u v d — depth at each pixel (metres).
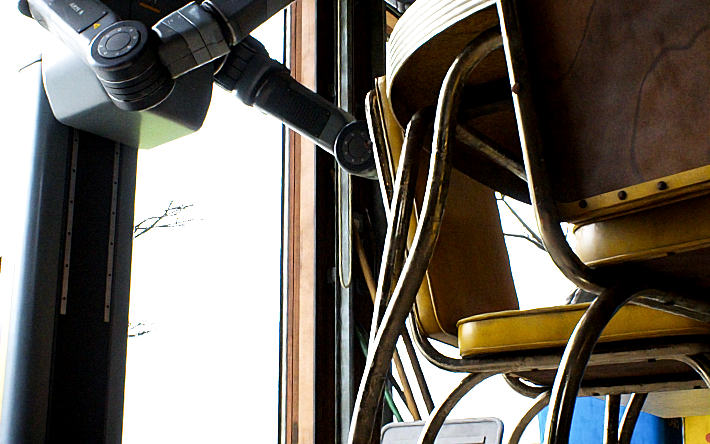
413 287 1.153
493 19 1.223
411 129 1.289
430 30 1.183
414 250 1.155
